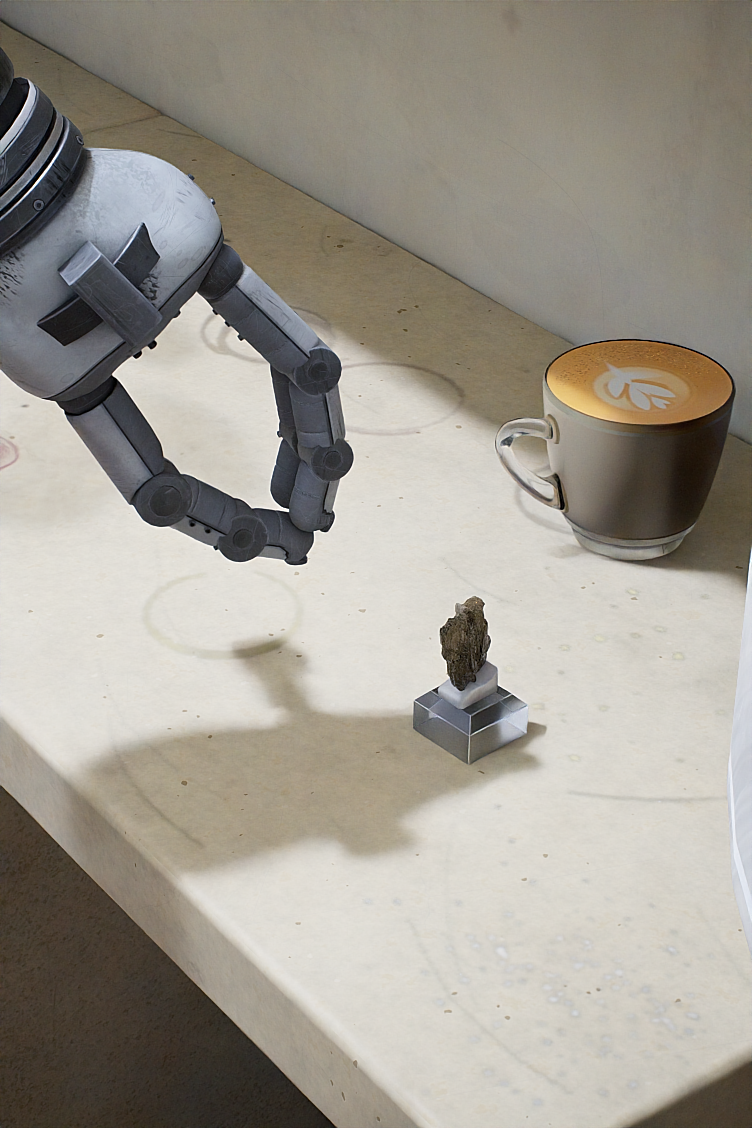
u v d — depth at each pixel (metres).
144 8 1.506
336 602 1.025
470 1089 0.775
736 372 1.150
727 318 1.144
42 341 0.797
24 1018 1.372
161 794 0.908
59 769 0.925
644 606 1.024
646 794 0.911
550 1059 0.787
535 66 1.205
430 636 1.003
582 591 1.034
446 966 0.826
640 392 1.029
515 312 1.273
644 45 1.133
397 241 1.353
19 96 0.774
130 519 1.083
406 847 0.882
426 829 0.891
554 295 1.249
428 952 0.832
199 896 0.858
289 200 1.397
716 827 0.894
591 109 1.179
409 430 1.157
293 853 0.878
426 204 1.319
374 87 1.326
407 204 1.334
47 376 0.804
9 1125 1.403
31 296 0.788
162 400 1.181
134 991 1.418
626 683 0.974
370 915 0.849
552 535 1.074
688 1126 0.786
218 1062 1.491
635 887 0.863
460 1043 0.793
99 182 0.787
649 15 1.124
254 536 0.863
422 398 1.186
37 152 0.770
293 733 0.942
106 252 0.785
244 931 0.841
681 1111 0.779
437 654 0.991
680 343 1.178
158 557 1.055
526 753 0.933
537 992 0.815
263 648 0.994
